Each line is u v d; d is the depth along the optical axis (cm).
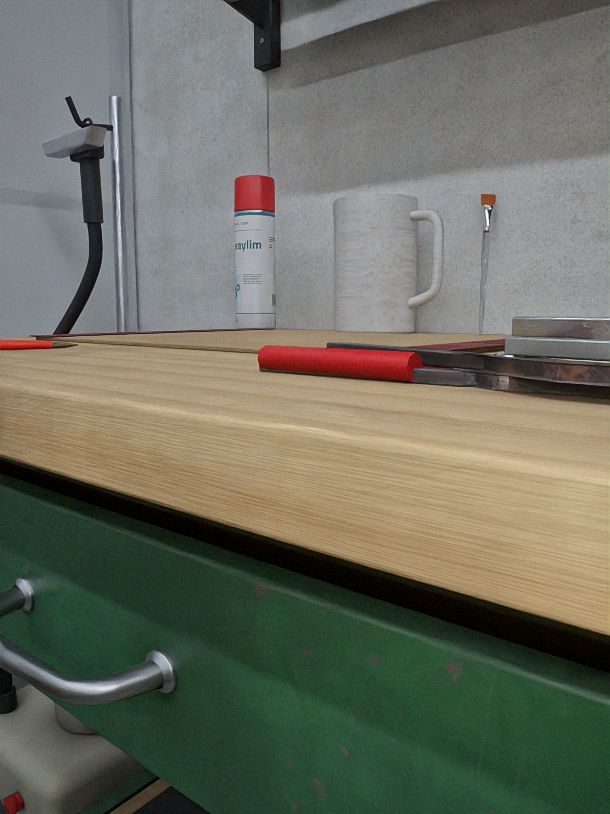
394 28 91.7
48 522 34.4
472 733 19.5
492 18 82.7
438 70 88.3
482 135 85.6
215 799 28.1
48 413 26.1
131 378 30.4
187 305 126.7
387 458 16.0
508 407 21.3
